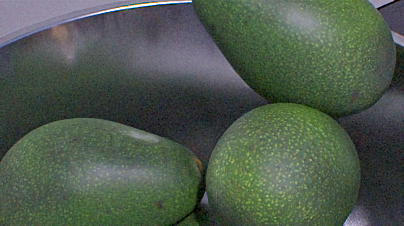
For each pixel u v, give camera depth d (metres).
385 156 0.412
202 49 0.435
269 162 0.335
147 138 0.383
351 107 0.372
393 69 0.379
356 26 0.361
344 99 0.367
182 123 0.447
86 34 0.423
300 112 0.353
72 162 0.369
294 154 0.337
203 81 0.440
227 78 0.439
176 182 0.376
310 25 0.355
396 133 0.406
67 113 0.428
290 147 0.338
